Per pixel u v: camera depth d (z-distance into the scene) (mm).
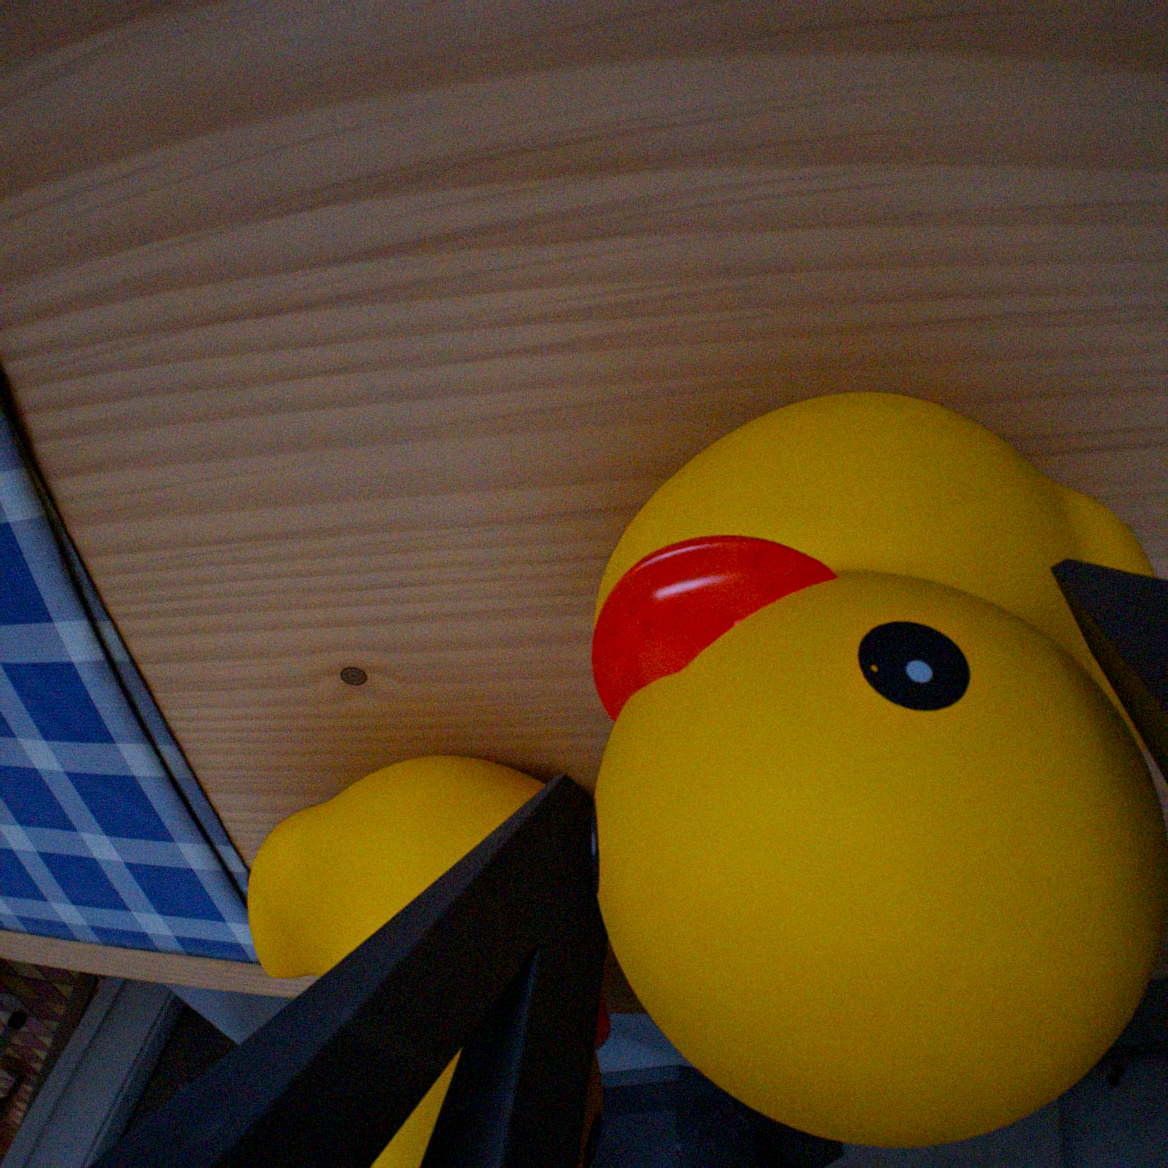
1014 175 91
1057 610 84
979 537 80
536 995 67
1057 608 84
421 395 117
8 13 90
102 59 93
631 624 68
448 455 122
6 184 104
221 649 149
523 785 137
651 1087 392
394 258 106
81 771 171
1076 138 87
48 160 102
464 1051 68
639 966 58
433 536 130
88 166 102
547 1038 66
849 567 80
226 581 140
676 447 117
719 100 91
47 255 110
